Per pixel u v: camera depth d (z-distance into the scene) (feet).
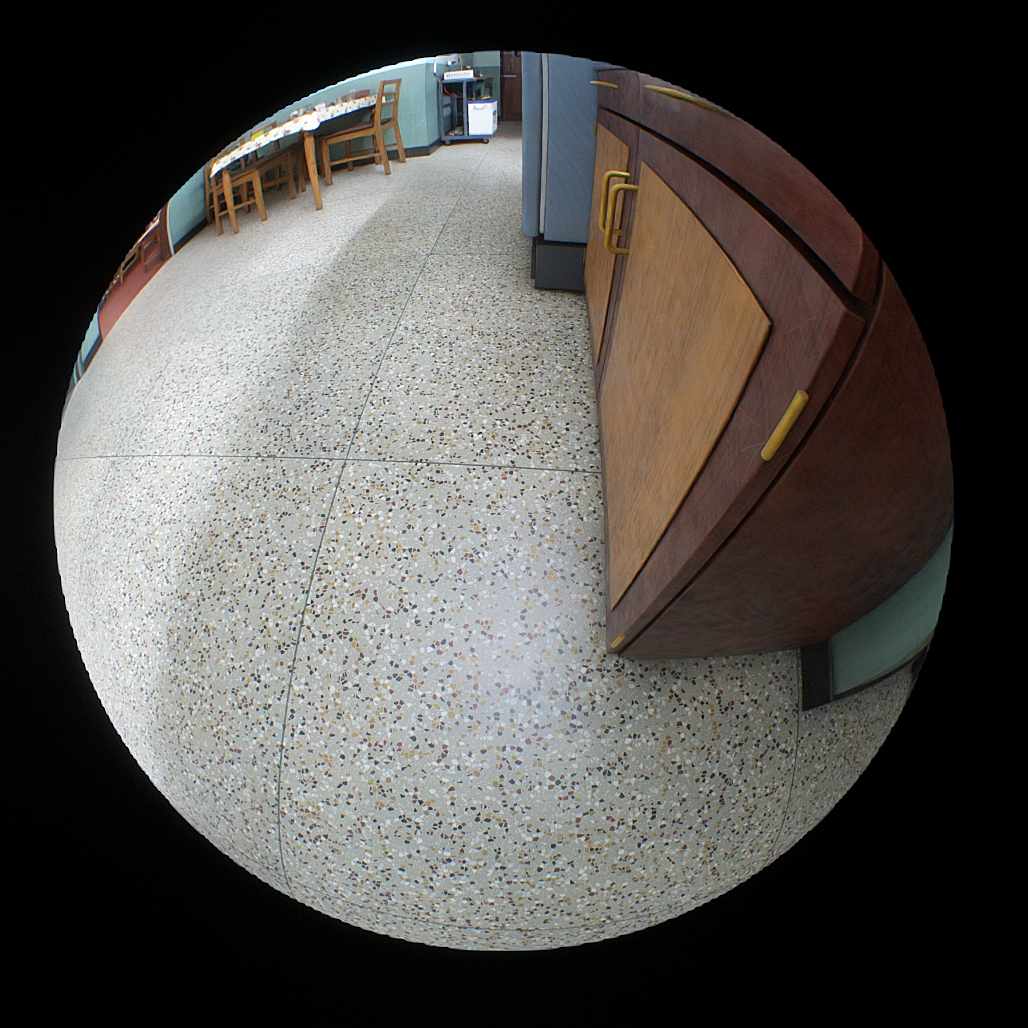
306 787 1.815
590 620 2.364
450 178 6.465
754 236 0.638
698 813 1.715
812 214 0.396
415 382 3.342
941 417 0.444
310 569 2.521
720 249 0.803
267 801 1.721
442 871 1.592
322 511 2.737
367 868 1.560
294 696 2.103
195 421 3.238
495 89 10.443
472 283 4.134
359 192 6.372
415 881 1.539
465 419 3.127
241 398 3.347
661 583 1.297
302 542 2.618
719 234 0.806
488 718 2.086
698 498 1.046
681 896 1.339
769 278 0.621
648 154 1.239
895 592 1.346
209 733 1.900
